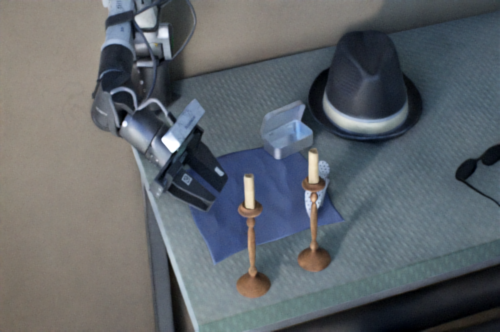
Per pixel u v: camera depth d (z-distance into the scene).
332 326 2.467
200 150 1.701
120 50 1.708
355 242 1.816
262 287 1.722
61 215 2.334
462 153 2.012
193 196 1.669
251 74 2.274
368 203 1.901
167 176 1.636
